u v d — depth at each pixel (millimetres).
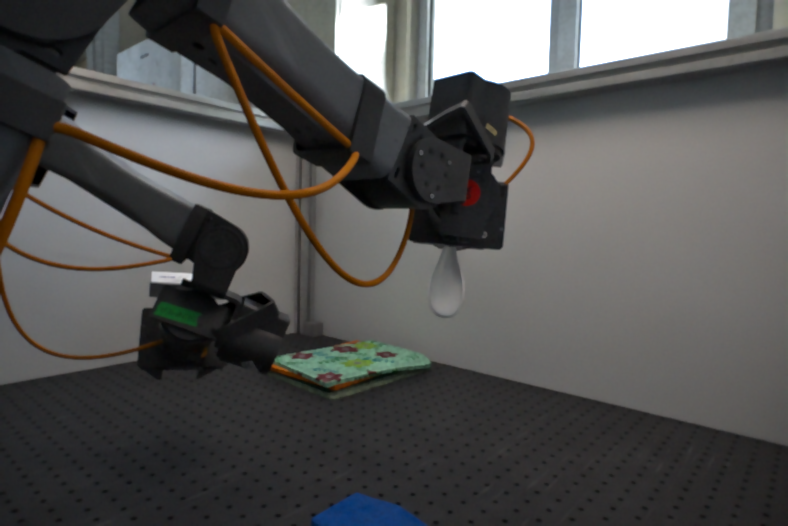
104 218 1000
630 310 840
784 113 699
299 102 279
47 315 935
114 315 1025
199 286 520
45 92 198
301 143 347
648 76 775
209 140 1160
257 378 962
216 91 1982
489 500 547
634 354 838
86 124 966
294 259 1367
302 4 1927
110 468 599
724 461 656
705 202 765
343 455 646
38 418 742
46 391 860
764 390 724
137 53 2097
